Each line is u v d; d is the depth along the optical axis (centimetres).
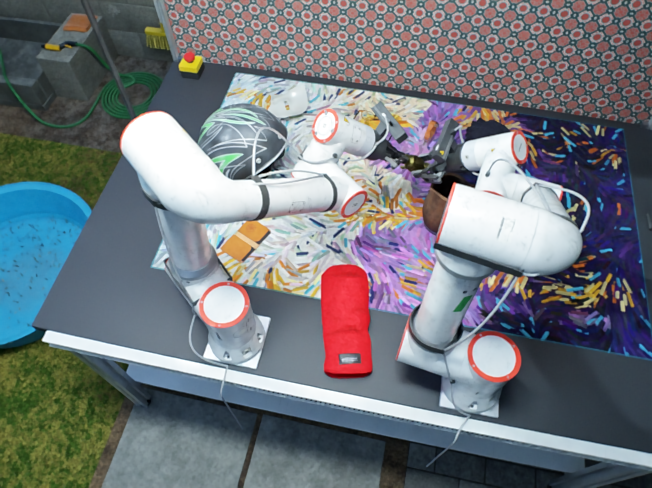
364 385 130.8
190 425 212.4
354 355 130.0
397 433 188.3
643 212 159.0
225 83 190.0
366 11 164.7
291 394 130.0
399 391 130.0
